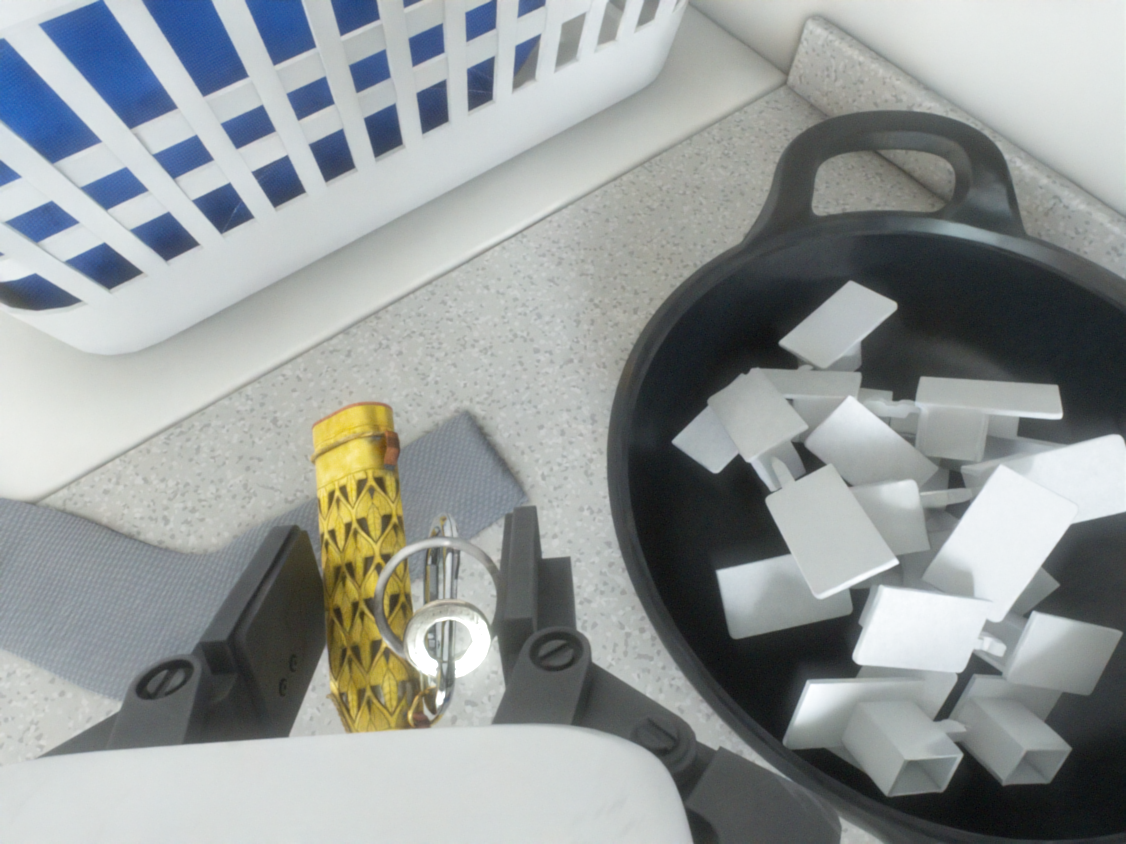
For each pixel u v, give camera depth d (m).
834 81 0.422
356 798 0.080
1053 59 0.330
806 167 0.285
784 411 0.271
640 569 0.236
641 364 0.275
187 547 0.323
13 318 0.388
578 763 0.082
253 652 0.131
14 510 0.331
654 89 0.458
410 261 0.398
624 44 0.401
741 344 0.330
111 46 0.330
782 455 0.268
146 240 0.347
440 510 0.322
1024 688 0.244
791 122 0.440
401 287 0.389
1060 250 0.288
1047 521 0.223
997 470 0.228
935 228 0.300
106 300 0.324
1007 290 0.307
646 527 0.284
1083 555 0.293
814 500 0.234
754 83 0.458
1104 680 0.264
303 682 0.152
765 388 0.286
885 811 0.203
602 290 0.384
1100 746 0.246
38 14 0.205
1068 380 0.308
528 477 0.333
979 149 0.283
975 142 0.284
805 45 0.425
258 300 0.388
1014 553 0.226
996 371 0.324
